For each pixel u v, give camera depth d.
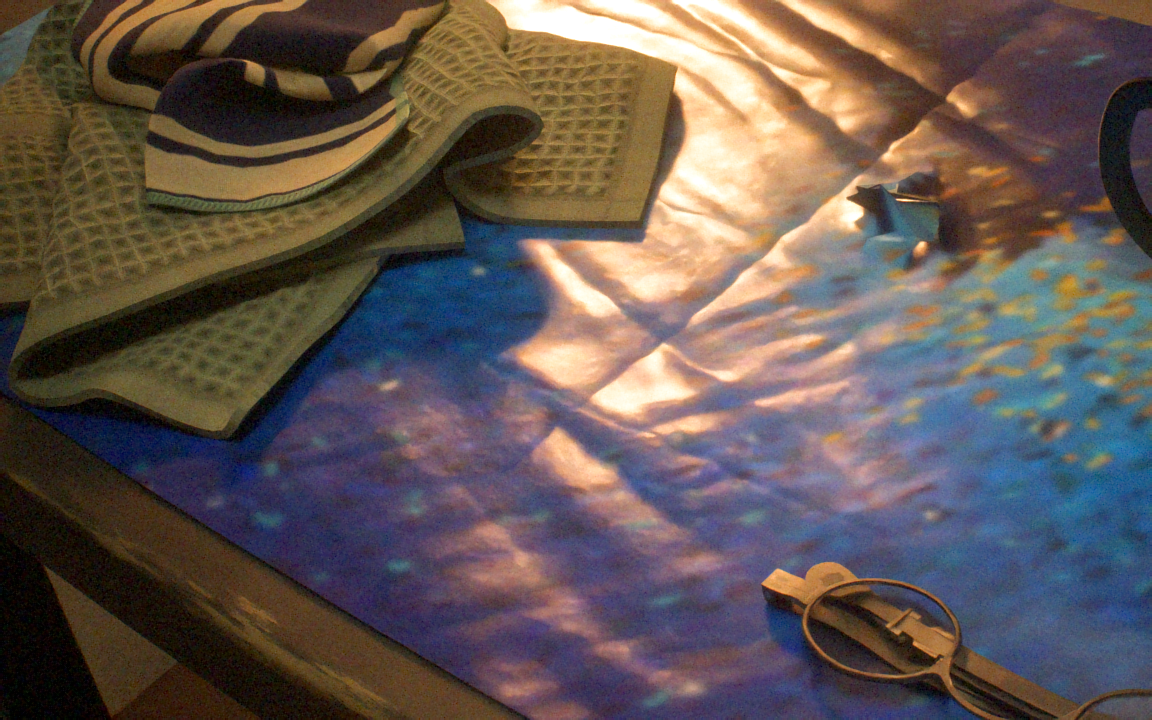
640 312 0.437
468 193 0.474
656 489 0.381
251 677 0.360
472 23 0.510
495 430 0.401
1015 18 0.550
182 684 0.810
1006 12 0.554
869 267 0.446
